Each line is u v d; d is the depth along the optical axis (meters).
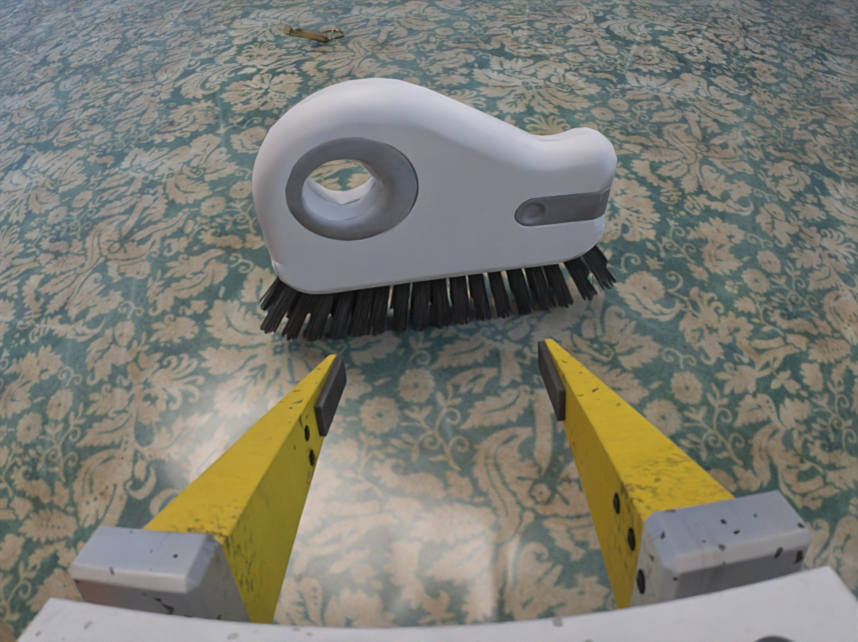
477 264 0.248
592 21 0.513
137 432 0.249
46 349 0.281
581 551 0.212
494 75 0.438
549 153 0.211
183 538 0.071
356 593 0.205
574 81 0.432
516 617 0.197
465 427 0.249
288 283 0.240
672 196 0.342
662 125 0.393
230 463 0.101
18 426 0.250
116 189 0.367
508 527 0.220
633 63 0.456
